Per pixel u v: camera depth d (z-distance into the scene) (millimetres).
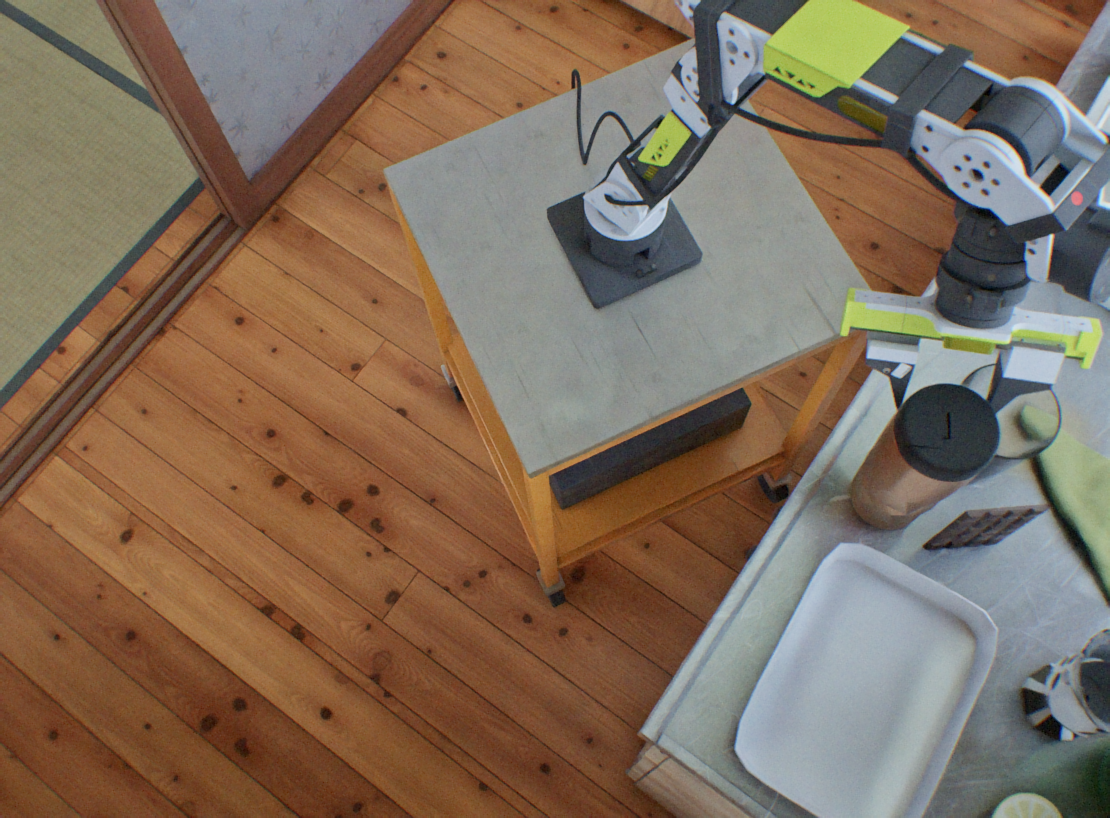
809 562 985
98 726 1747
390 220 2070
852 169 2064
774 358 1174
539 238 1242
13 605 1826
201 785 1706
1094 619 955
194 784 1707
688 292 1208
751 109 1293
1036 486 1002
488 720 1722
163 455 1913
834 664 949
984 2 2194
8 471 1911
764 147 1273
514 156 1284
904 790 909
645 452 1538
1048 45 2149
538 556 1572
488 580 1804
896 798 907
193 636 1793
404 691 1744
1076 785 906
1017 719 928
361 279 2026
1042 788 907
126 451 1919
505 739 1710
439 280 1228
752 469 1645
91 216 2102
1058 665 870
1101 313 1062
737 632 965
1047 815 871
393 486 1873
